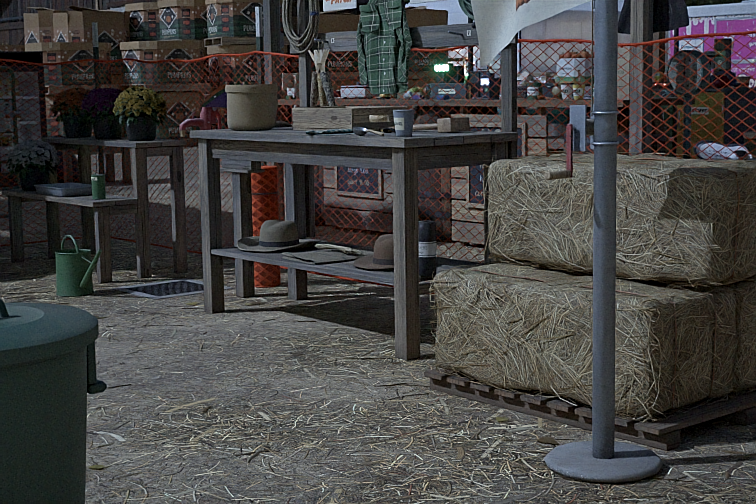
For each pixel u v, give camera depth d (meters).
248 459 3.559
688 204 3.731
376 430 3.843
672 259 3.792
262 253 5.612
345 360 4.807
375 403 4.163
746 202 3.777
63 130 20.440
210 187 5.753
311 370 4.652
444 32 5.250
